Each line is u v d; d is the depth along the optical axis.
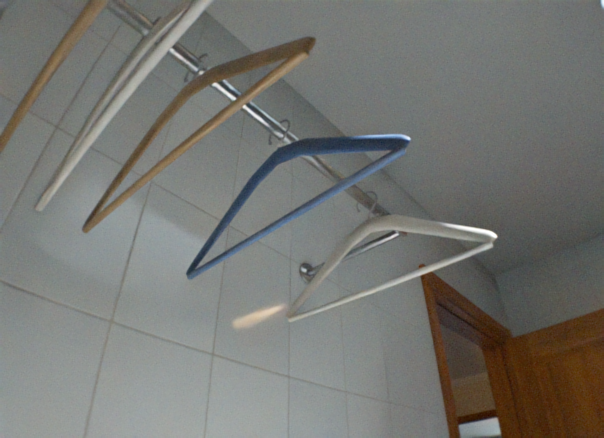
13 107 0.614
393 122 1.628
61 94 0.701
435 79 1.465
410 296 1.491
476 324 2.032
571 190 1.987
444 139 1.705
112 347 0.588
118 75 0.483
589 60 1.382
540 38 1.320
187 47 1.077
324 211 1.269
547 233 2.300
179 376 0.654
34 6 0.723
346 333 1.077
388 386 1.121
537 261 2.542
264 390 0.780
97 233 0.651
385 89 1.500
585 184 1.951
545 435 1.857
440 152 1.766
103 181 0.701
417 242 1.791
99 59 0.809
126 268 0.666
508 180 1.920
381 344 1.190
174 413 0.617
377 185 1.711
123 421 0.549
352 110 1.577
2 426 0.427
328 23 1.288
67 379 0.516
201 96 1.033
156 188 0.791
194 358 0.692
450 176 1.892
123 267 0.662
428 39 1.335
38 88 0.356
